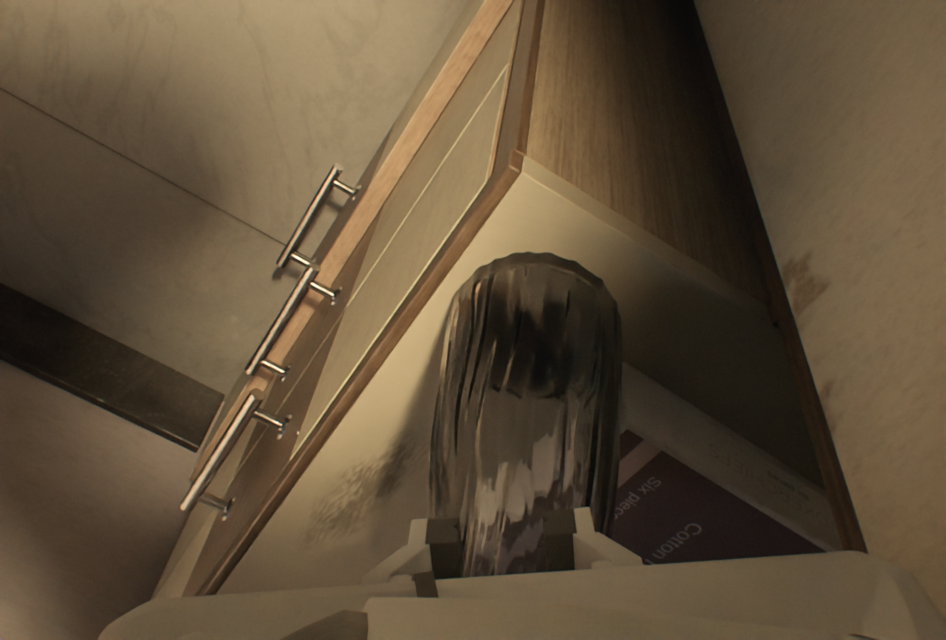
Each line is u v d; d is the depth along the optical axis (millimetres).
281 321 795
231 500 696
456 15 905
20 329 1095
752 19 610
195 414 1149
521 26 618
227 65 952
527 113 467
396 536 551
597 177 458
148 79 967
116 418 1097
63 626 897
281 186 1024
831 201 408
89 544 970
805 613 222
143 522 1021
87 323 1152
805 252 406
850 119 430
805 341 374
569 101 513
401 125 837
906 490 285
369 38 924
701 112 644
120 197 1049
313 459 523
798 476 486
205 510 867
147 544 1006
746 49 593
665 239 450
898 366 316
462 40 734
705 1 723
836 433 328
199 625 237
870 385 324
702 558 466
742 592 231
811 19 526
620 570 245
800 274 401
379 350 476
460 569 286
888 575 230
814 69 490
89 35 946
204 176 1025
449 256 441
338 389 521
